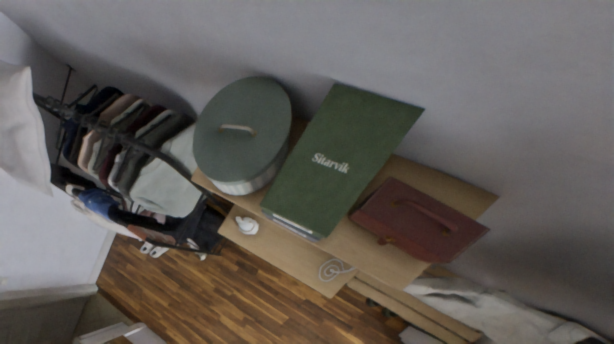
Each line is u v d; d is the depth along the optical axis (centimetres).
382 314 179.2
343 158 54.7
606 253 52.9
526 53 30.0
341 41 43.5
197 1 52.0
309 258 138.0
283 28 47.4
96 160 122.0
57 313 308.1
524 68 31.7
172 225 223.9
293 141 75.5
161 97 117.8
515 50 30.4
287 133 62.8
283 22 46.1
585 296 73.7
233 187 78.0
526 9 26.2
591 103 30.6
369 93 50.3
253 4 45.8
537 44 28.5
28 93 106.5
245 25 51.6
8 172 142.8
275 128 63.8
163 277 275.0
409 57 39.4
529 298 99.7
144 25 70.0
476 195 58.8
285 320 221.3
